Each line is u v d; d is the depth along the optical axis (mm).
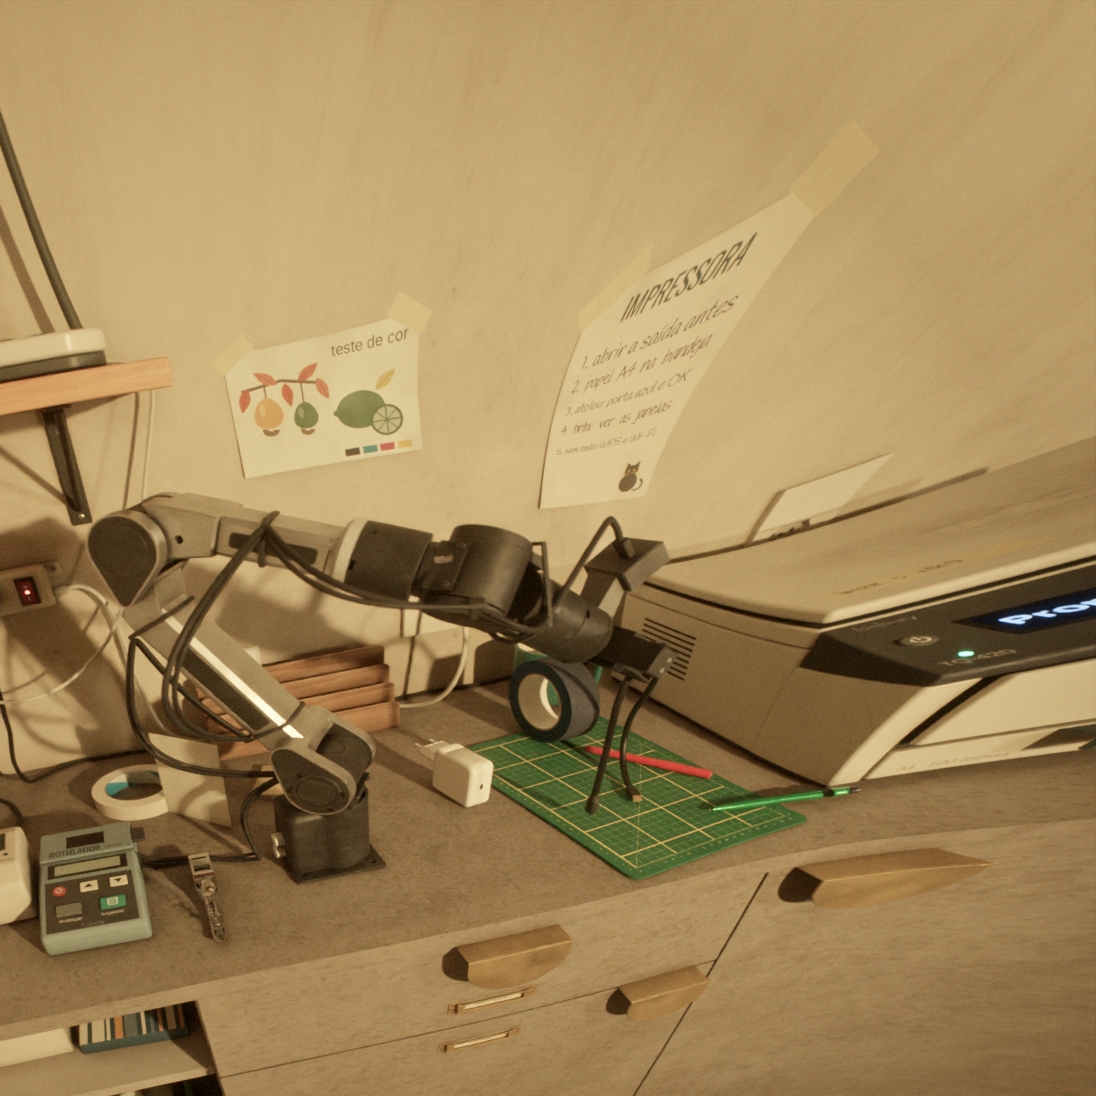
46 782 955
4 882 676
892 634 642
